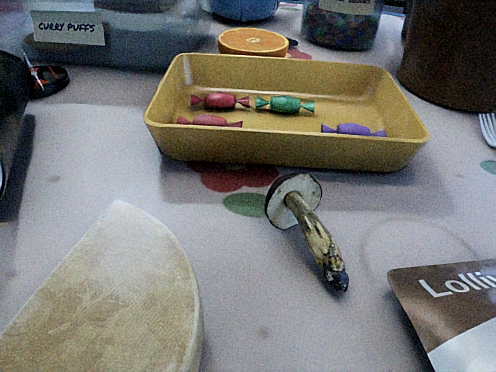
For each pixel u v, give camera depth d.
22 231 0.204
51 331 0.127
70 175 0.245
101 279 0.147
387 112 0.305
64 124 0.295
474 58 0.316
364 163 0.251
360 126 0.279
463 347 0.139
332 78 0.337
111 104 0.323
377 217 0.229
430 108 0.353
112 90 0.345
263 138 0.237
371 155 0.245
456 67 0.329
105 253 0.157
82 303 0.137
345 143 0.237
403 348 0.162
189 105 0.318
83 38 0.359
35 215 0.215
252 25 0.526
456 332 0.145
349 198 0.242
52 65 0.363
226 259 0.199
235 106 0.320
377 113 0.319
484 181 0.265
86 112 0.311
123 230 0.168
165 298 0.143
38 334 0.126
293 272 0.194
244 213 0.227
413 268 0.181
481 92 0.335
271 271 0.194
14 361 0.117
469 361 0.134
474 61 0.318
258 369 0.153
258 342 0.163
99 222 0.170
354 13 0.429
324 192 0.245
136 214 0.176
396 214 0.232
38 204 0.222
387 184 0.255
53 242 0.200
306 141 0.237
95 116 0.306
